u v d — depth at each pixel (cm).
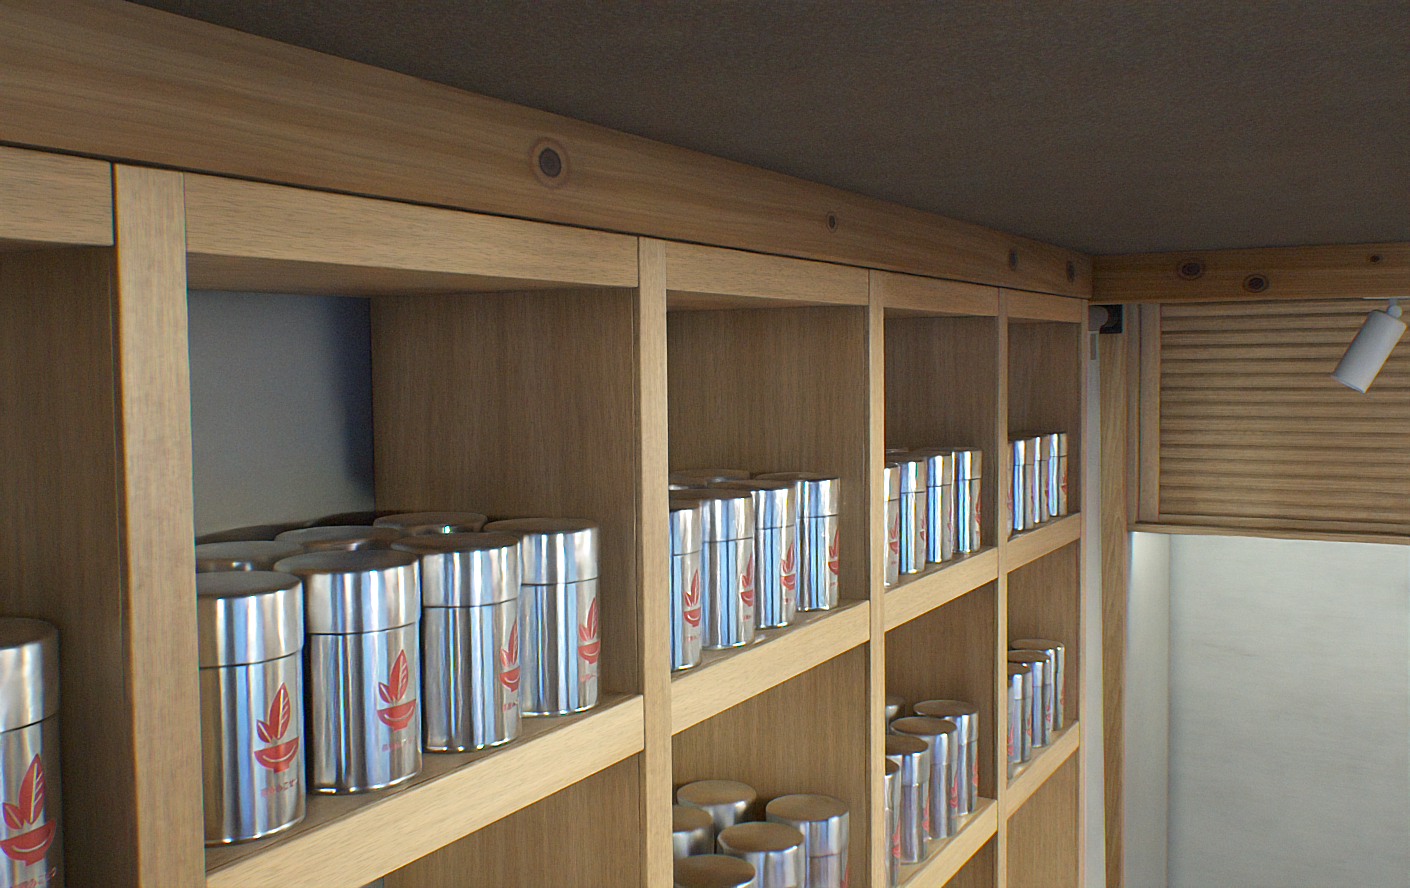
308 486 85.0
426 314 87.1
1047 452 162.0
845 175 95.2
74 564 50.6
